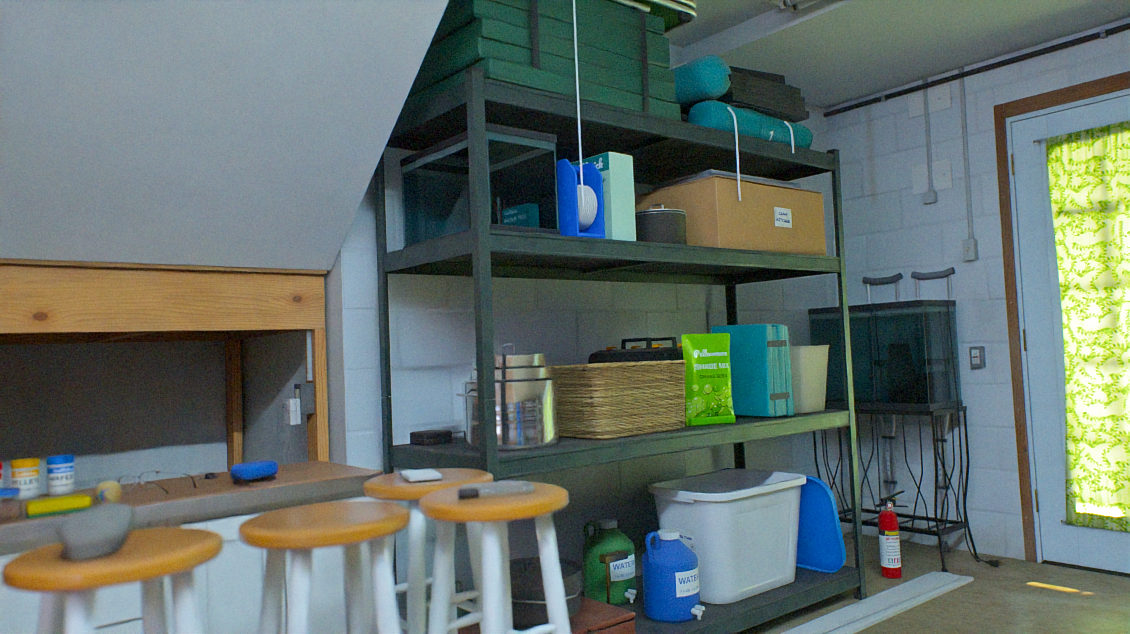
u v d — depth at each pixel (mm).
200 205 2351
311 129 2319
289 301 2713
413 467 2565
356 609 1746
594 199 2586
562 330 3325
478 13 2360
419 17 2200
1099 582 3485
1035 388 3830
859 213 4498
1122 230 3542
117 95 2004
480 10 2365
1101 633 2895
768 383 3113
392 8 2145
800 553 3423
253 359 3381
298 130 2303
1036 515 3826
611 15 2713
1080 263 3674
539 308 3257
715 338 3004
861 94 4433
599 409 2588
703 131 2915
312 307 2761
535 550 3167
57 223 2198
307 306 2750
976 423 4024
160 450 3310
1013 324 3885
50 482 2101
